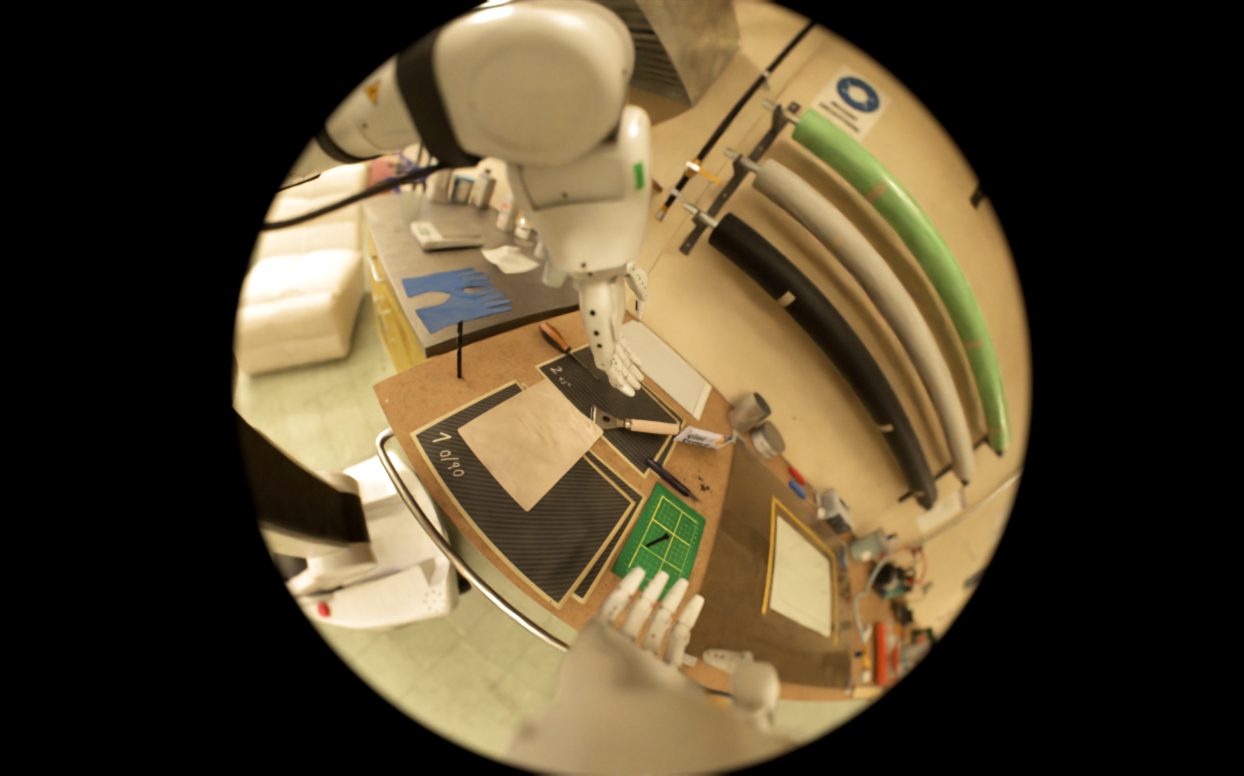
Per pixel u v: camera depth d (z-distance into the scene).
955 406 0.275
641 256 0.720
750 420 0.644
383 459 0.214
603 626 0.082
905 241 0.272
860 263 0.341
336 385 0.651
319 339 0.543
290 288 0.342
